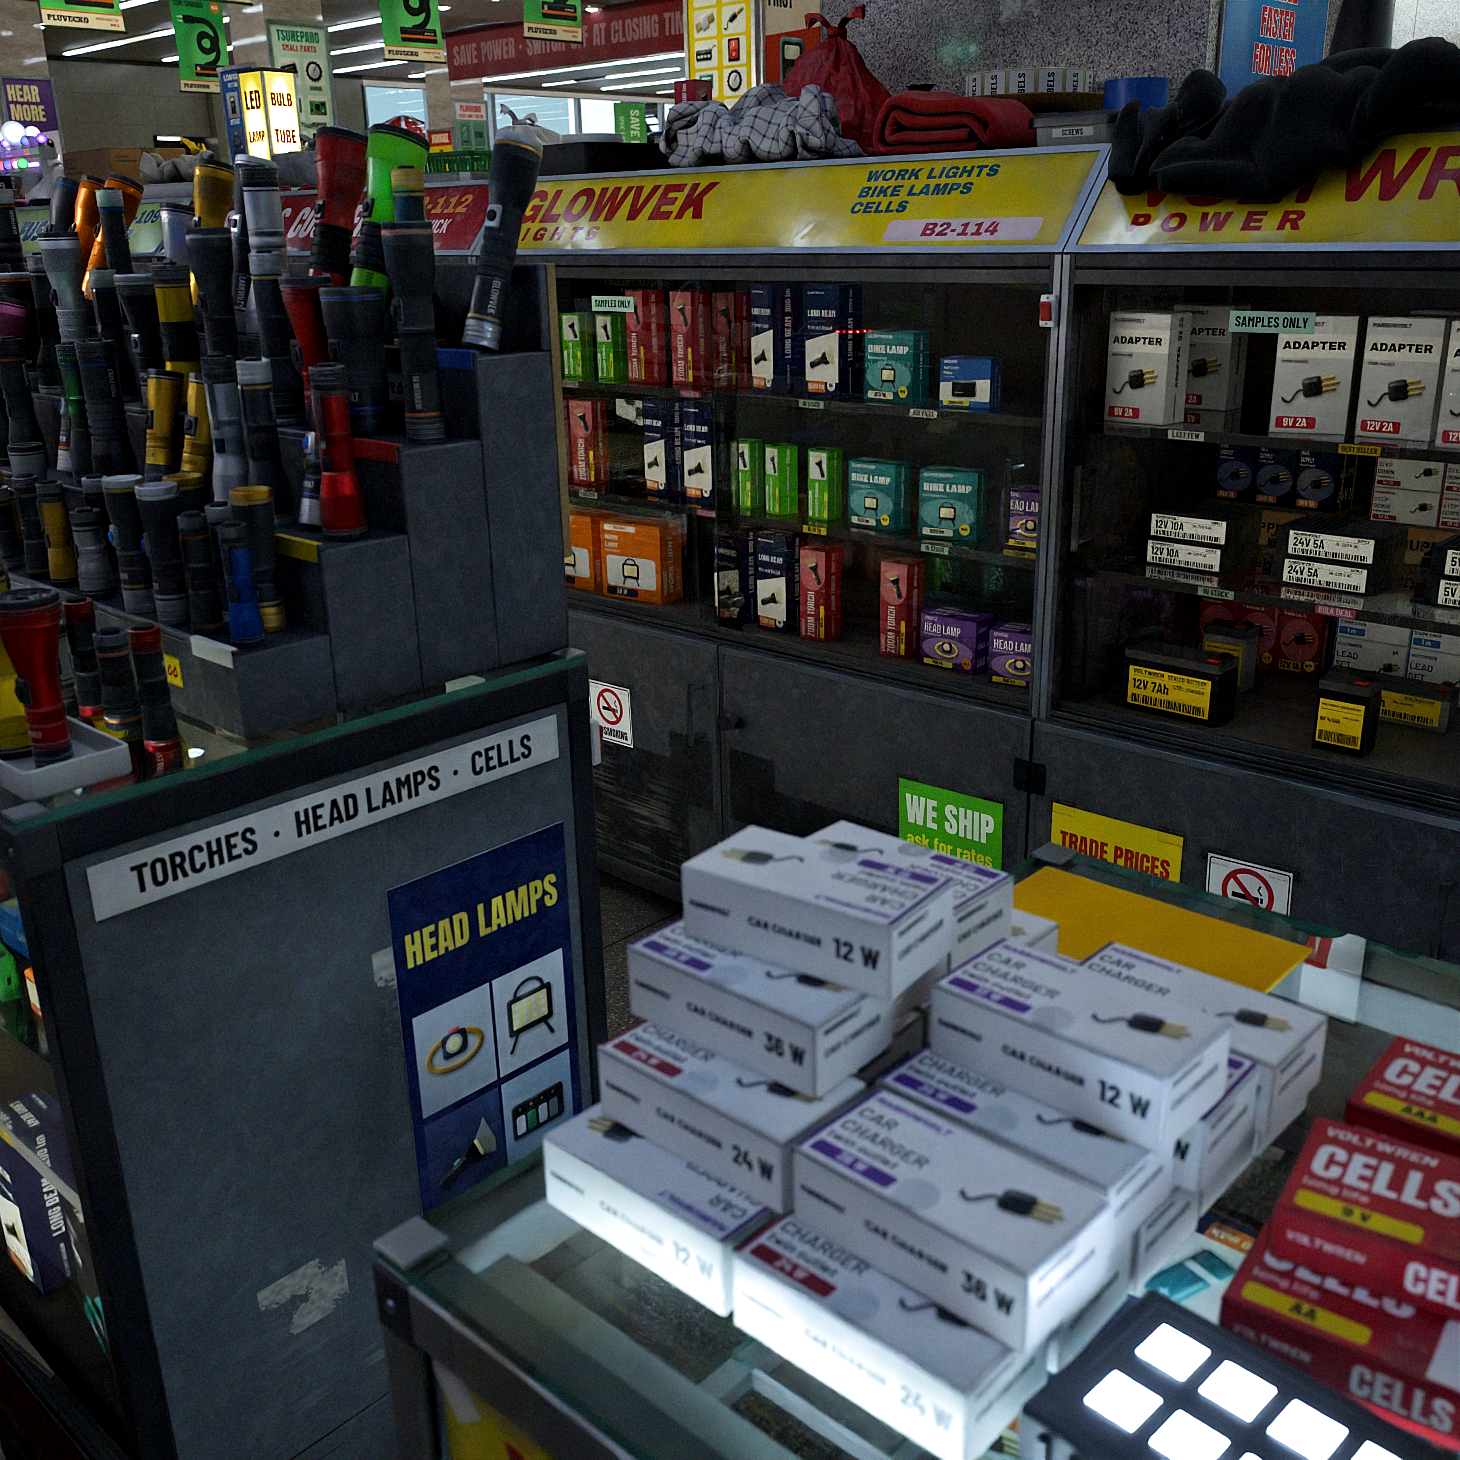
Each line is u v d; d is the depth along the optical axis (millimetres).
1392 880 1843
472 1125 1300
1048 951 726
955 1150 552
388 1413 1298
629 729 2804
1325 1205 548
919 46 2660
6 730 1029
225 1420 1168
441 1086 1262
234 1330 1155
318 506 1155
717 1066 611
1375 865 1854
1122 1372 504
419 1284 596
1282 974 810
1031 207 2017
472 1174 1313
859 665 2391
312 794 1101
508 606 1234
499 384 1177
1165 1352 512
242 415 1163
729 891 625
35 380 1650
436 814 1196
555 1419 542
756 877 623
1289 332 1792
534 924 1304
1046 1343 524
